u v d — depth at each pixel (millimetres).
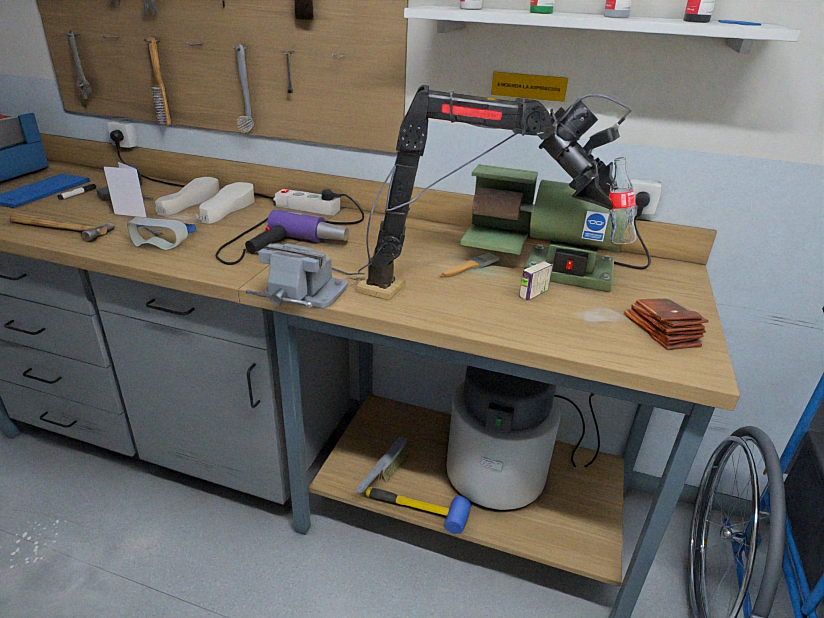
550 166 1621
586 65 1470
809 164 1415
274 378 1581
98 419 1927
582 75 1484
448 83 1603
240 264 1489
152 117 1959
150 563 1733
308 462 1941
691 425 1194
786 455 1407
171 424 1805
